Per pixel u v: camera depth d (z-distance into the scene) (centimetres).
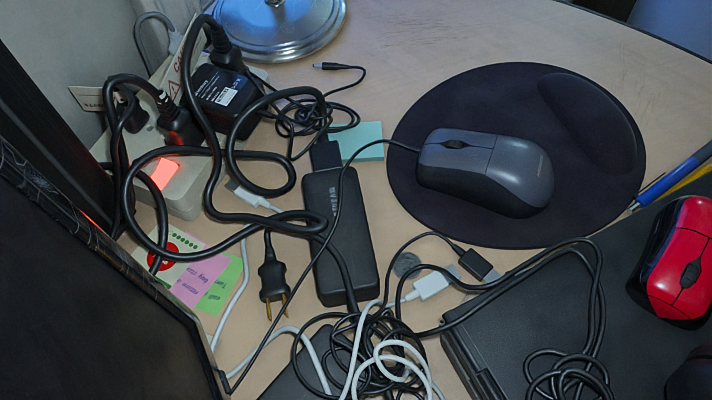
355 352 32.2
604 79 50.2
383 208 43.9
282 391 33.6
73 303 15.4
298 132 45.7
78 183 37.2
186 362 24.4
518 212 41.4
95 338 15.8
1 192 14.1
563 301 33.9
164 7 48.4
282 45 52.4
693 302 31.0
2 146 14.8
